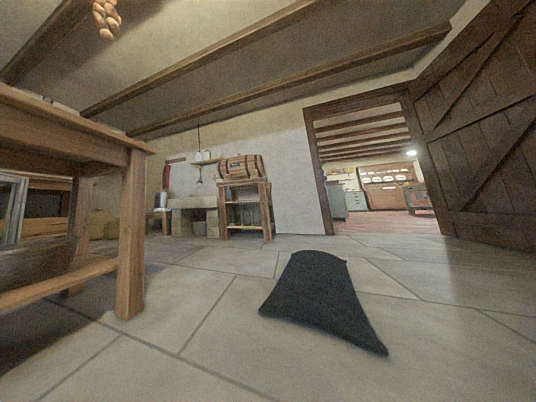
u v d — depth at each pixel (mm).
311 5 1006
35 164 594
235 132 2251
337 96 1777
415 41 1257
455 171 1207
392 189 4669
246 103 2059
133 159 565
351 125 2931
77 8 972
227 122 2330
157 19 1110
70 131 418
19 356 370
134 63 1436
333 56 1444
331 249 1115
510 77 849
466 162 1123
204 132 2479
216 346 376
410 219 2609
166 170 2632
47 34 1107
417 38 1246
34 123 358
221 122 2373
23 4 1003
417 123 1503
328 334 397
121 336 418
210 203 1690
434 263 806
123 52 1332
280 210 1858
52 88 1686
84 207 702
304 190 1782
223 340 392
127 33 1190
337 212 2679
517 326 399
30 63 1315
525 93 791
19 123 338
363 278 678
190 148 2551
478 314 445
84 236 688
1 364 352
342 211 2653
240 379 302
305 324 433
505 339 364
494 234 1026
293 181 1843
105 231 1905
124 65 1452
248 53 1384
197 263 941
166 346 381
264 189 1455
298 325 431
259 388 286
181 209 1923
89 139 458
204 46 1309
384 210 5011
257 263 902
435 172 1400
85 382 308
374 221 2532
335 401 263
